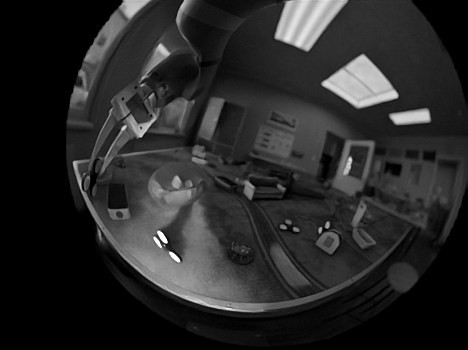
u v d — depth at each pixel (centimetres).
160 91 15.1
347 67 149.7
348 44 91.9
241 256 16.4
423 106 71.3
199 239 18.2
